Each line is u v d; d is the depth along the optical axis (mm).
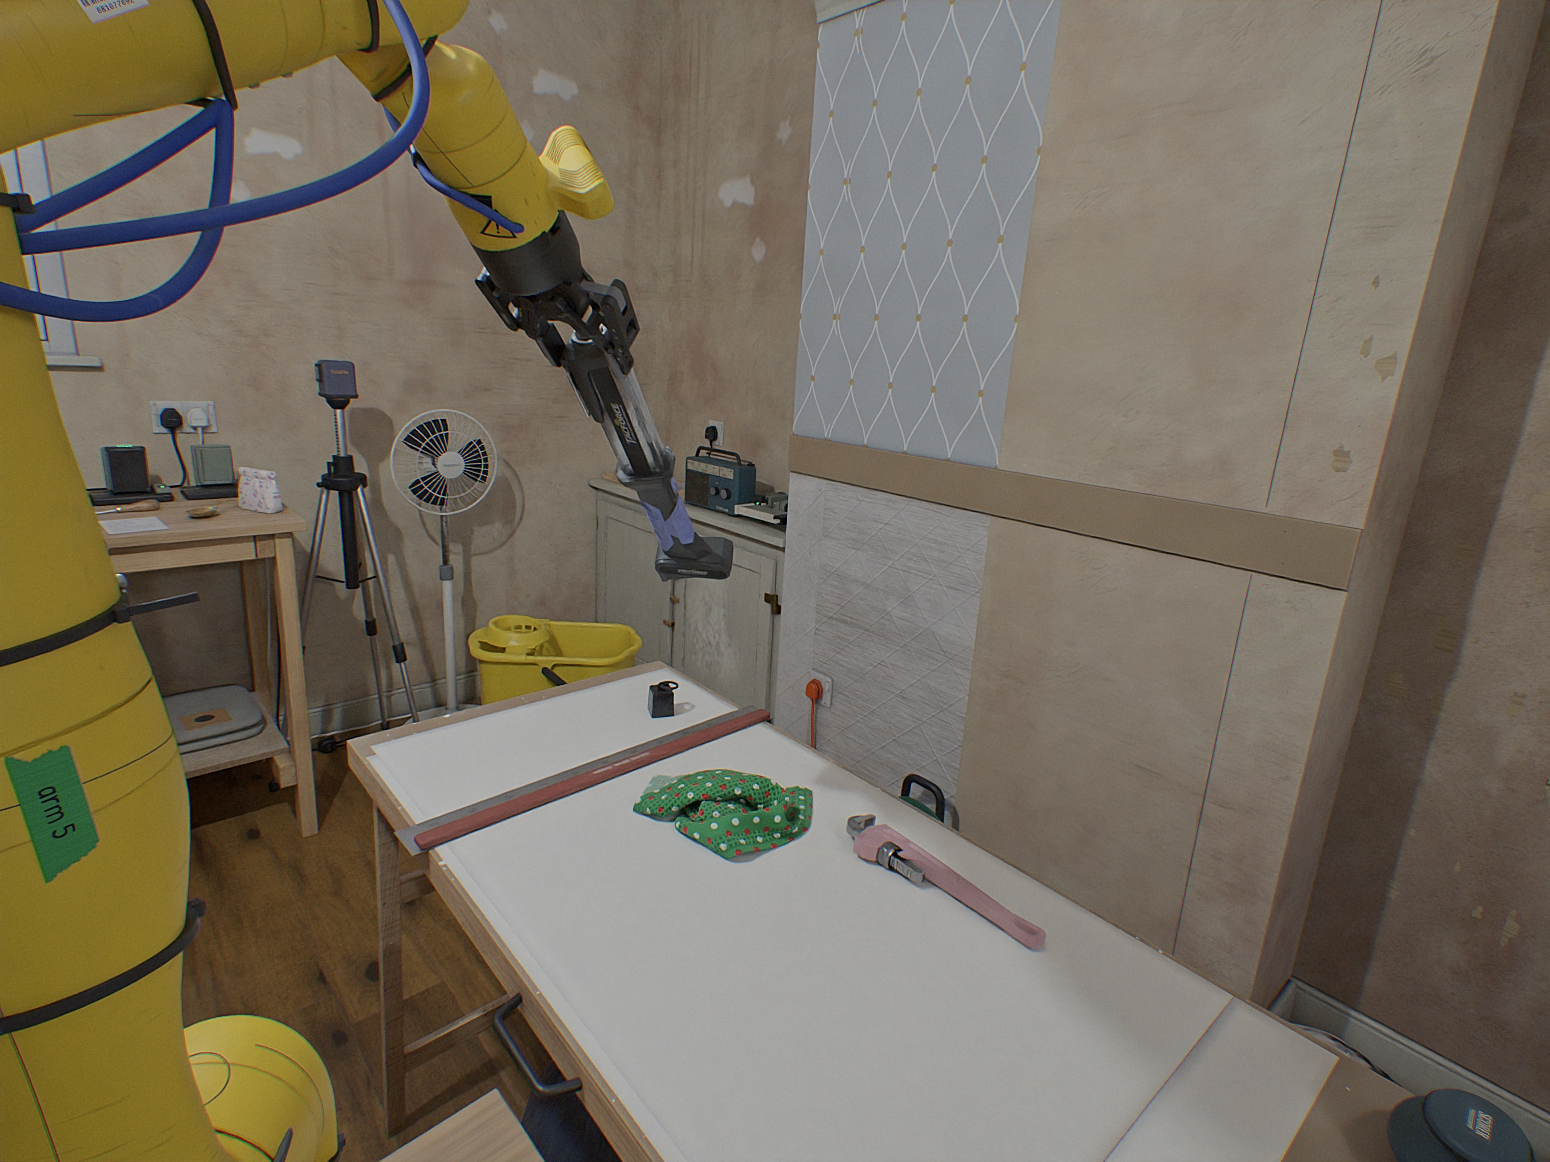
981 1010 782
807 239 2162
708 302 2982
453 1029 1434
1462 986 1553
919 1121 667
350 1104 1466
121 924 291
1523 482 1402
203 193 2232
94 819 282
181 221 304
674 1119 656
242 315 2346
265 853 2126
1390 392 1279
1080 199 1602
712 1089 684
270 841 2175
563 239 616
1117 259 1563
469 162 537
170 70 350
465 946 1841
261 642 2471
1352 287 1299
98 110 344
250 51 370
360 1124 1431
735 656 2645
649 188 3096
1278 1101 709
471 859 957
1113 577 1643
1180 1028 778
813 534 2284
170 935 307
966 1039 748
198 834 2191
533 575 3131
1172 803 1613
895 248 1949
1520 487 1405
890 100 1911
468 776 1132
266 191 2321
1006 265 1736
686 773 1169
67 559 278
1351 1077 739
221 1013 1642
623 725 1303
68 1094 289
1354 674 1531
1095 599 1677
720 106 2801
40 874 272
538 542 3114
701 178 2924
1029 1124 671
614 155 2975
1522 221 1365
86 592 284
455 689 2780
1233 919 1556
